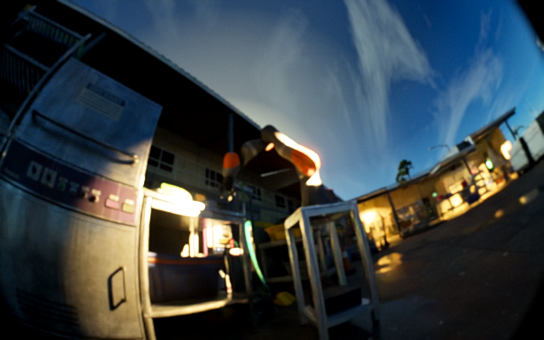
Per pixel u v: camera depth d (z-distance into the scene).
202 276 1.003
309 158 1.182
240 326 0.996
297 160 1.225
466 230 1.574
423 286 0.816
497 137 5.258
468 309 0.264
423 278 0.962
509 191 1.534
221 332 0.873
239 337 0.799
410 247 2.834
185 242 1.534
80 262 0.349
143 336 0.395
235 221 1.193
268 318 1.145
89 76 0.551
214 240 1.620
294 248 1.142
